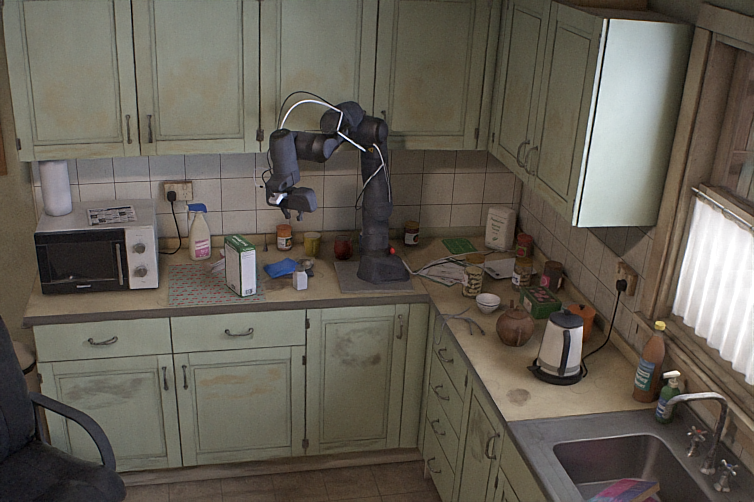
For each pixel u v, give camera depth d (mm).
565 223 3594
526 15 3032
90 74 3028
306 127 3326
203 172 3638
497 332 3160
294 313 3424
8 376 2928
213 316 3348
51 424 3425
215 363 3459
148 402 3481
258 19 3068
